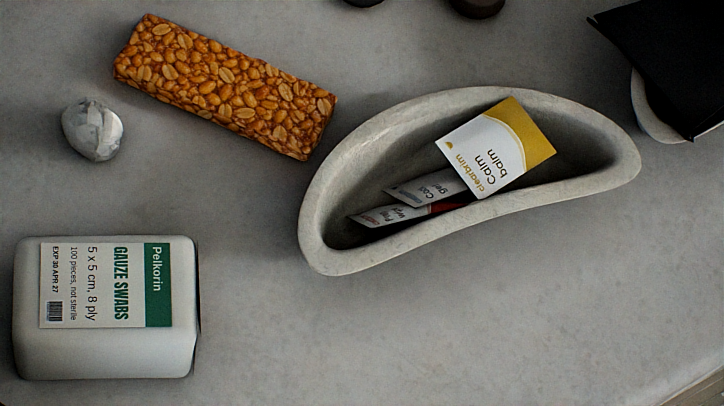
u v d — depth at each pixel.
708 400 1.029
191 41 0.748
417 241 0.687
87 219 0.702
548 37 0.812
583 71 0.805
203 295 0.693
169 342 0.623
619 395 0.708
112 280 0.626
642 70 0.754
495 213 0.703
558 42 0.812
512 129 0.727
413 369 0.694
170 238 0.643
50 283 0.620
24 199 0.701
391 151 0.730
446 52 0.794
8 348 0.661
